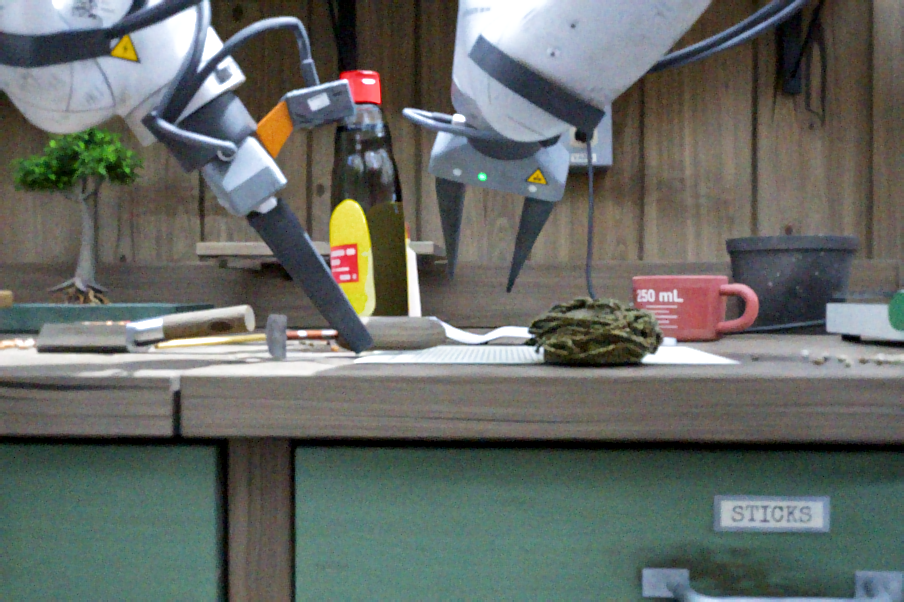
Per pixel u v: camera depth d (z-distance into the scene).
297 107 0.572
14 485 0.529
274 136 0.579
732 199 1.155
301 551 0.519
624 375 0.490
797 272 0.937
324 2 1.183
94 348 0.651
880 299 1.099
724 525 0.504
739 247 0.973
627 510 0.509
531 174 0.605
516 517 0.512
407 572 0.516
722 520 0.504
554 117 0.487
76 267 1.156
